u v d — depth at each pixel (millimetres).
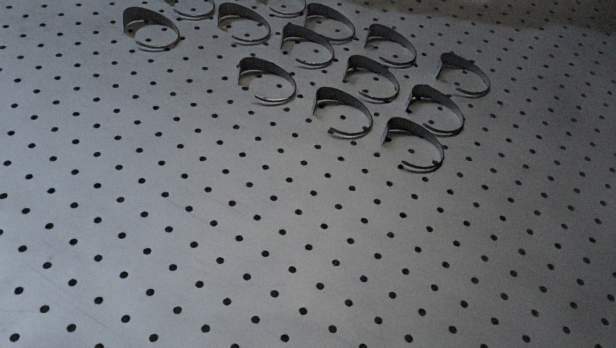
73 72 548
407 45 639
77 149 484
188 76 564
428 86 573
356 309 415
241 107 543
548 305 437
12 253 411
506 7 727
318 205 475
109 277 408
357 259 444
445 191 503
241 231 448
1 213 433
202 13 638
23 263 407
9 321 378
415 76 608
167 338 383
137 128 509
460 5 717
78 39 582
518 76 630
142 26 609
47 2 617
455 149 540
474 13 708
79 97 526
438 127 558
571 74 645
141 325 387
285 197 476
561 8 742
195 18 630
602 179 537
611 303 445
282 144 517
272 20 645
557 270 460
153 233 437
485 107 587
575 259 470
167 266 420
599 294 449
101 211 445
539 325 424
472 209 492
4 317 379
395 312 417
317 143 523
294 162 504
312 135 529
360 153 521
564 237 484
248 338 390
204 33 614
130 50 581
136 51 580
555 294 444
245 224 453
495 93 605
